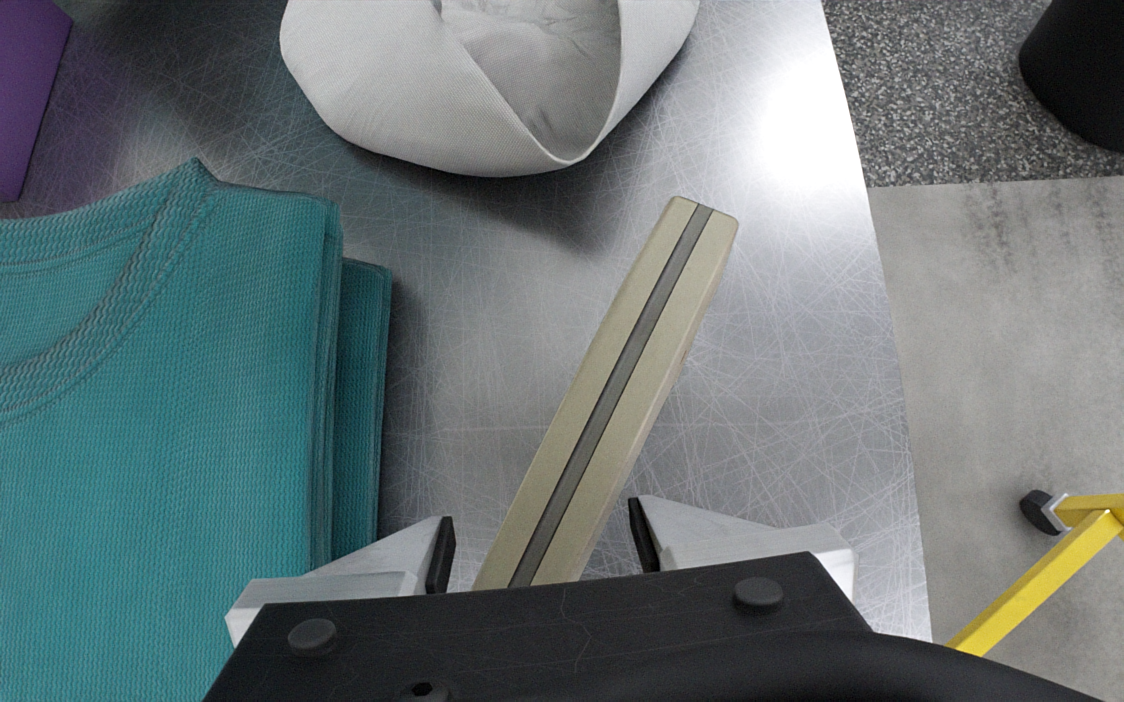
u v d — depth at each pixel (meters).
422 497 0.242
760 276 0.247
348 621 0.082
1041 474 0.911
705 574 0.085
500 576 0.115
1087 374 0.937
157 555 0.189
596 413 0.119
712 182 0.259
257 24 0.315
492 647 0.075
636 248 0.256
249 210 0.219
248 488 0.187
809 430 0.230
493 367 0.251
